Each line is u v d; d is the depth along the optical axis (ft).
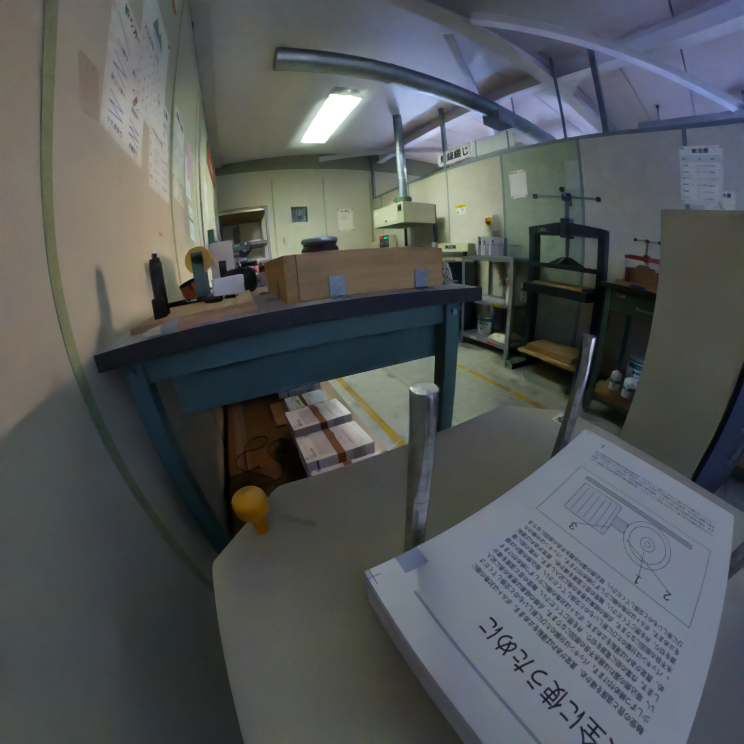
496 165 7.294
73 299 0.832
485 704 0.199
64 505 0.551
